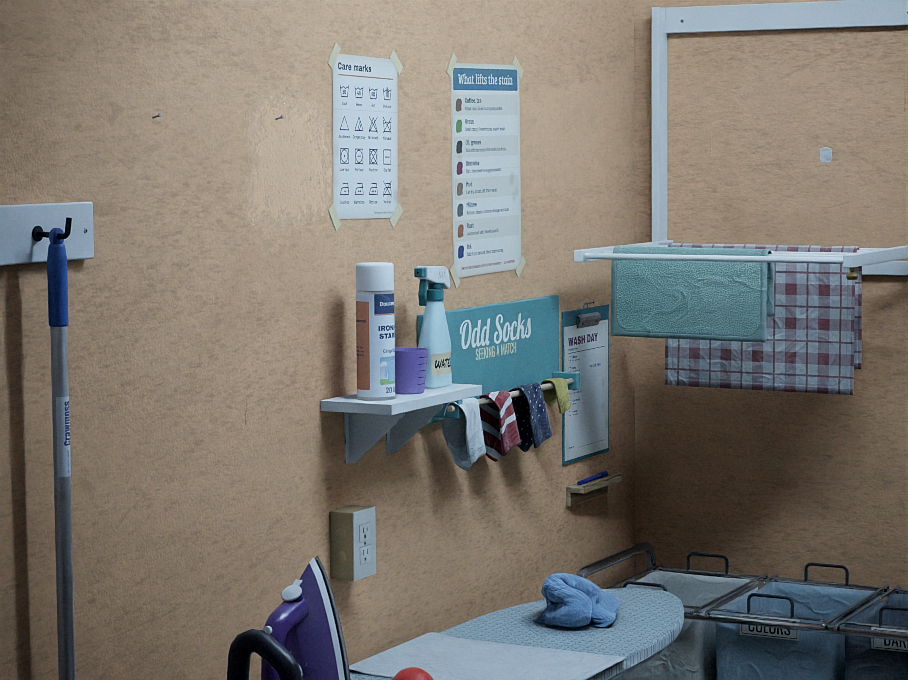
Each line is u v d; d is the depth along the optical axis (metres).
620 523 4.712
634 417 4.759
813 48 4.492
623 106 4.647
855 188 4.474
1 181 2.868
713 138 4.615
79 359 3.028
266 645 2.748
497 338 4.122
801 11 4.481
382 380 3.580
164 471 3.216
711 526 4.693
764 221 4.576
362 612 3.745
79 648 3.051
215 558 3.342
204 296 3.291
